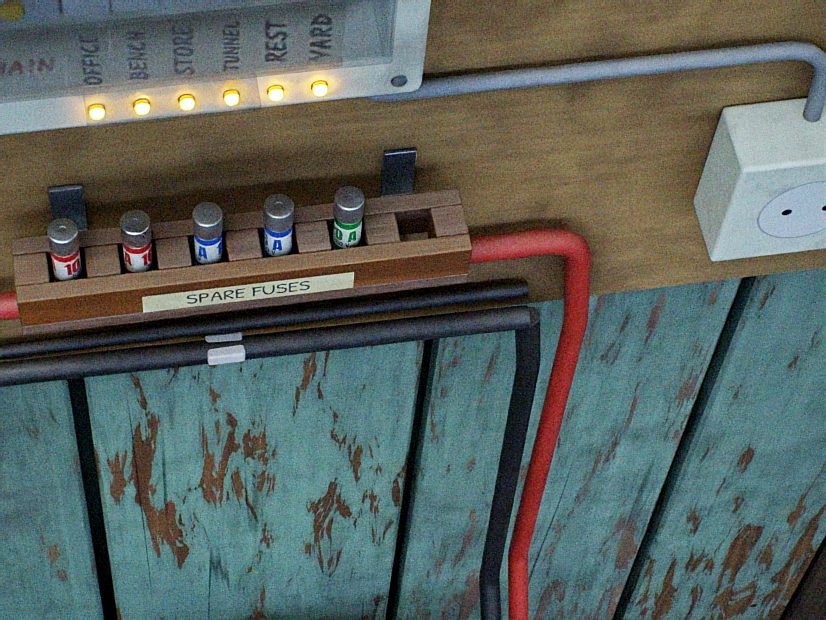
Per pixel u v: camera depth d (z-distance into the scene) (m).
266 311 1.113
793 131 1.016
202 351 1.101
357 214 0.966
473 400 1.340
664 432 1.431
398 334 1.118
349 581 1.554
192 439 1.316
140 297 0.972
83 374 1.093
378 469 1.401
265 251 0.988
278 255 0.984
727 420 1.433
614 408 1.386
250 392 1.277
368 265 0.984
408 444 1.380
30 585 1.459
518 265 1.119
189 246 0.980
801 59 0.982
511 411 1.218
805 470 1.530
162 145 0.968
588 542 1.572
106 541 1.557
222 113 0.955
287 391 1.285
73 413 1.381
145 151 0.970
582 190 1.066
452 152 1.016
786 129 1.017
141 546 1.437
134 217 0.951
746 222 1.044
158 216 1.018
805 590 1.745
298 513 1.437
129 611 1.529
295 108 0.962
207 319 1.102
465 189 1.046
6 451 1.286
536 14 0.934
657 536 1.591
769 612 1.772
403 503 1.594
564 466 1.449
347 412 1.323
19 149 0.951
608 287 1.157
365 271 0.988
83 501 1.366
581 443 1.423
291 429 1.329
